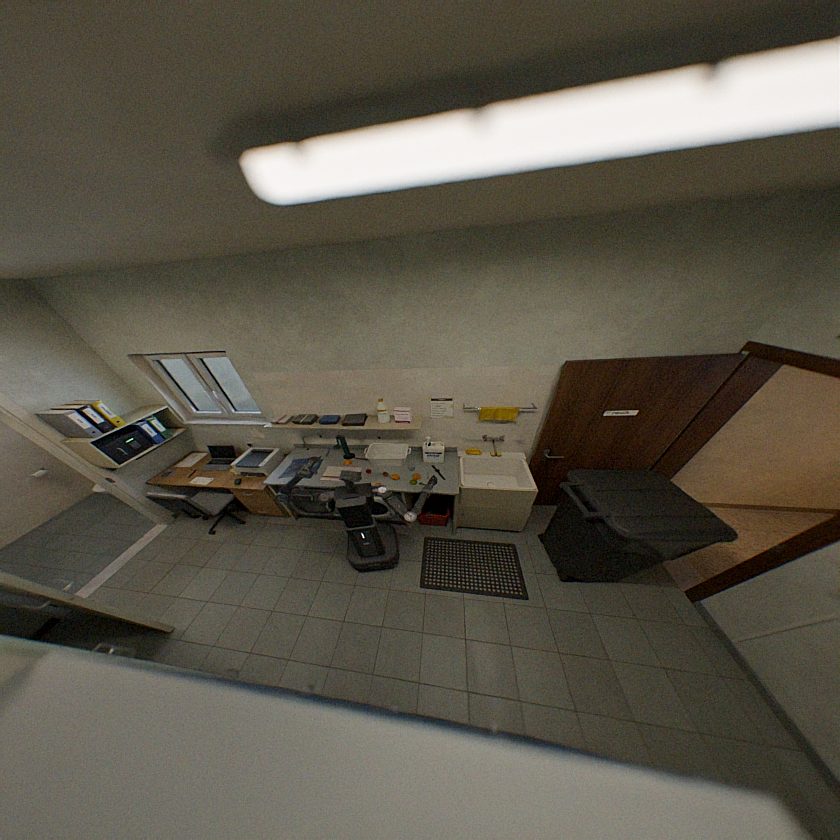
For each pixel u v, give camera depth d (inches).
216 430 117.02
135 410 106.06
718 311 61.27
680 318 63.27
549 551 91.83
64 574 102.13
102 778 18.89
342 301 71.14
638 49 12.25
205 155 18.93
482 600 83.12
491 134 14.74
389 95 14.19
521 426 92.45
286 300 72.99
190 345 87.60
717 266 55.77
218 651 76.26
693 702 60.75
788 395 72.49
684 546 60.83
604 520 61.82
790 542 56.29
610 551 65.48
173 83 12.43
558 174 28.60
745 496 101.33
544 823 16.48
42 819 17.25
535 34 11.44
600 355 71.85
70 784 18.66
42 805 17.80
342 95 14.12
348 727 21.07
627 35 11.87
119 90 12.58
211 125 15.69
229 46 10.82
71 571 103.08
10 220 28.76
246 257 66.82
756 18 11.43
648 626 74.02
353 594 87.57
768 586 60.12
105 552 109.90
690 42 11.95
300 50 11.27
